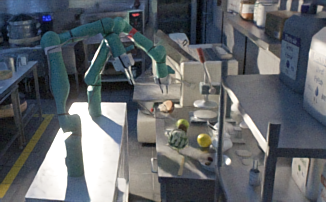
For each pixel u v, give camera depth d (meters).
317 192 1.180
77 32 1.734
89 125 2.342
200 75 2.490
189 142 2.005
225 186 1.330
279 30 1.437
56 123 4.461
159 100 2.697
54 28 5.909
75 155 1.723
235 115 2.276
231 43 3.077
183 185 1.763
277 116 0.964
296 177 1.288
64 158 1.786
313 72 0.921
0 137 4.246
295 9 1.728
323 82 0.875
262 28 1.719
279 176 1.352
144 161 3.357
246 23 1.889
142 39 2.128
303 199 1.213
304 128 0.883
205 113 2.286
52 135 4.136
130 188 2.971
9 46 5.606
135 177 3.118
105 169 1.801
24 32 5.362
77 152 1.720
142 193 2.887
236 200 1.247
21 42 5.407
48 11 5.886
